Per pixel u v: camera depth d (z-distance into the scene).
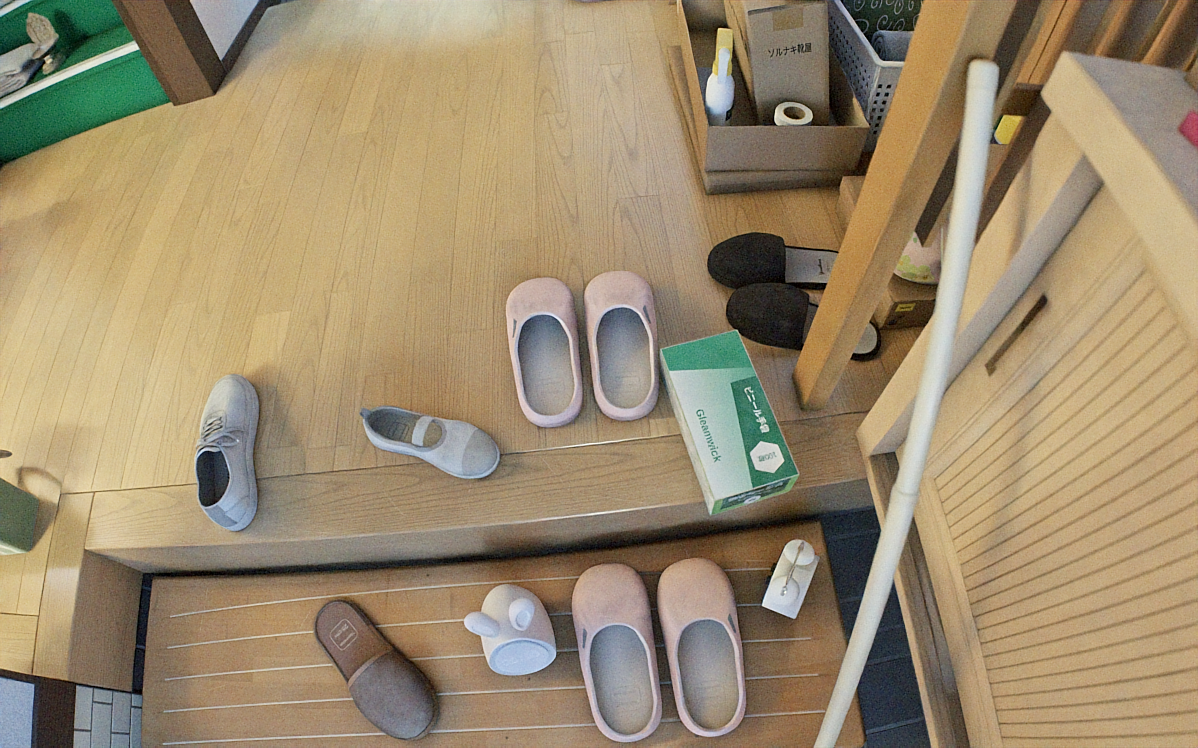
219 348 0.978
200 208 1.156
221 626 0.876
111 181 1.233
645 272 1.039
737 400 0.849
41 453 0.874
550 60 1.355
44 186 1.257
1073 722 0.473
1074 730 0.470
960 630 0.684
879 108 1.083
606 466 0.874
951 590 0.705
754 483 0.791
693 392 0.855
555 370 0.932
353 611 0.888
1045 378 0.513
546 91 1.293
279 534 0.820
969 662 0.661
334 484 0.859
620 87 1.295
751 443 0.818
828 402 0.920
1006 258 0.485
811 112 1.022
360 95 1.318
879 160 0.546
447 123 1.247
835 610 0.902
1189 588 0.346
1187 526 0.350
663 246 1.067
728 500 0.799
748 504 0.892
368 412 0.858
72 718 0.672
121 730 0.780
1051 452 0.514
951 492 0.710
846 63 1.136
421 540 0.866
